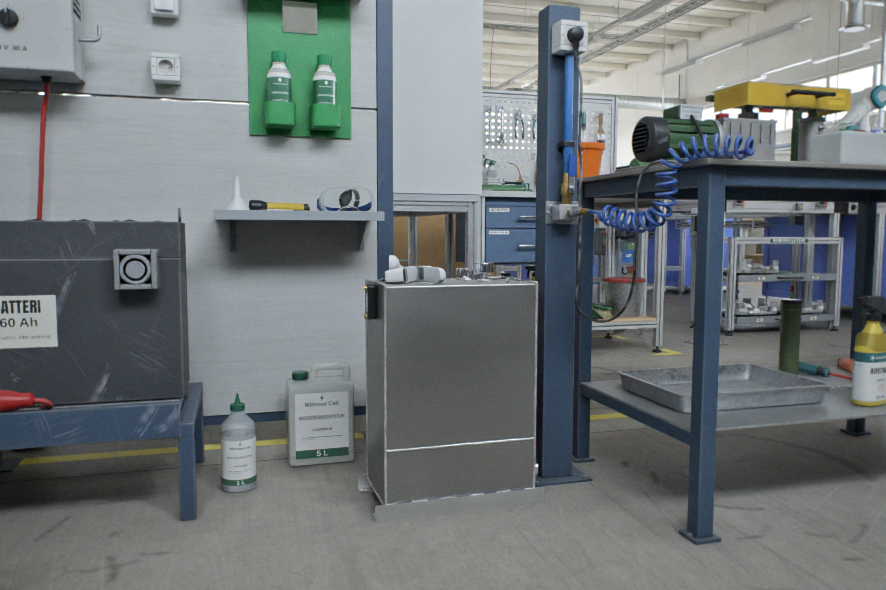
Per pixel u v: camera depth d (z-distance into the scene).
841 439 2.329
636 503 1.773
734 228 6.671
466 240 3.318
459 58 3.191
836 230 4.951
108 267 1.690
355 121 2.183
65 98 1.957
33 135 1.942
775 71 15.873
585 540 1.559
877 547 1.529
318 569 1.422
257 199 2.121
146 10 1.995
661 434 2.381
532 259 3.770
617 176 1.803
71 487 1.873
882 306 1.795
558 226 1.886
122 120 2.001
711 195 1.489
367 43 2.173
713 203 1.492
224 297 2.118
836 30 14.251
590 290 2.062
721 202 1.497
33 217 1.959
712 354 1.522
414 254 4.324
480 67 3.223
